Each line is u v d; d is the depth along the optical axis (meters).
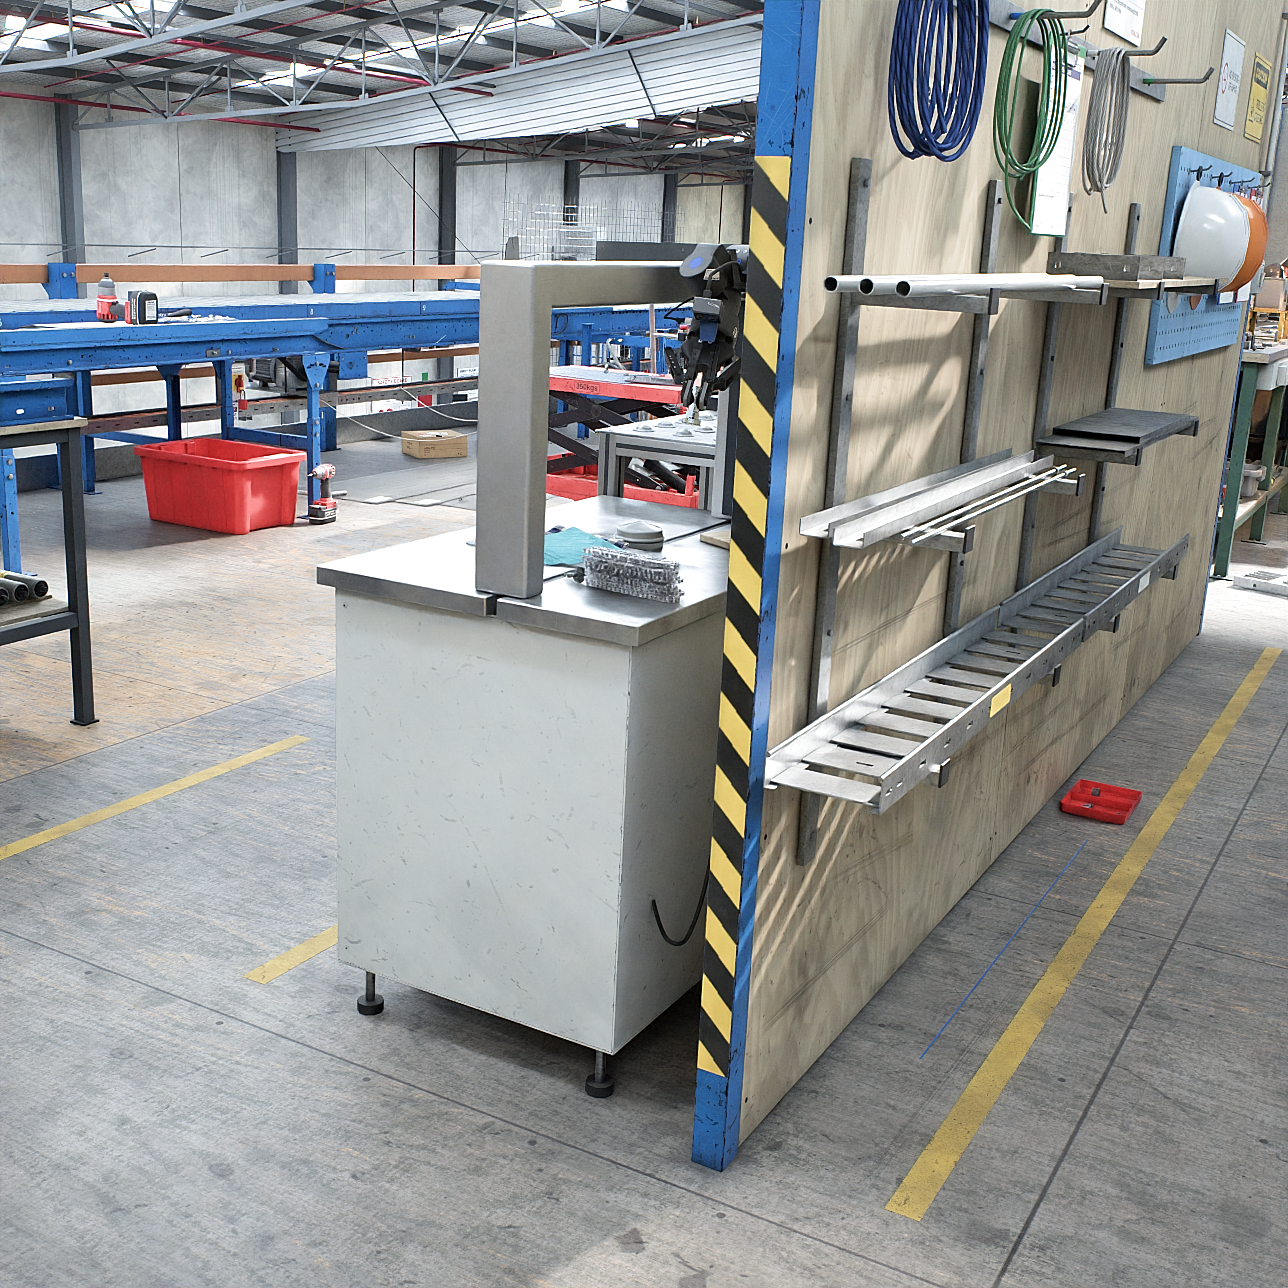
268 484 6.168
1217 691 4.561
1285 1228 2.058
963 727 2.134
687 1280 1.899
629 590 2.200
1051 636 3.309
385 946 2.413
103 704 3.955
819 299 1.901
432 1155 2.127
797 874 2.181
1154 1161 2.195
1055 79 2.369
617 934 2.183
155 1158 2.090
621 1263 1.925
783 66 1.744
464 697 2.230
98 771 3.491
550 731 2.166
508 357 2.069
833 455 2.005
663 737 2.200
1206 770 3.861
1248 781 3.795
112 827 3.184
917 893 2.736
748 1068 2.141
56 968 2.592
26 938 2.691
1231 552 6.691
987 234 2.420
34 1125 2.152
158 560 5.571
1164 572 3.345
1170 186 3.554
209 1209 1.990
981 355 2.479
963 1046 2.482
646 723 2.145
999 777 3.118
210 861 3.042
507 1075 2.334
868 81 1.919
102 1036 2.388
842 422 2.000
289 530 6.199
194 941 2.710
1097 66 2.703
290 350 6.232
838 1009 2.451
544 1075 2.339
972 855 3.033
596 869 2.177
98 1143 2.118
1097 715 3.905
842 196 1.909
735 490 1.886
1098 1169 2.169
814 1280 1.911
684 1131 2.212
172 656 4.402
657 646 2.135
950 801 2.824
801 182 1.794
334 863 3.061
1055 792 3.654
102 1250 1.903
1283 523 7.479
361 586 2.256
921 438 2.331
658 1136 2.196
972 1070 2.412
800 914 2.220
